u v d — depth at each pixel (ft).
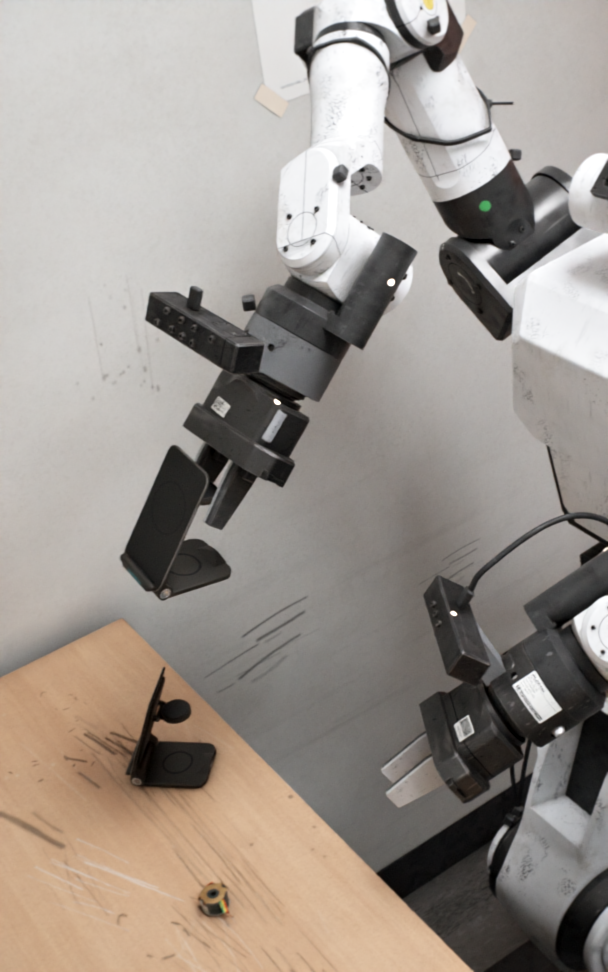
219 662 6.009
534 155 5.857
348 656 6.492
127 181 4.777
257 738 6.357
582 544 7.213
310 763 6.654
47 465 5.067
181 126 4.811
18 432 4.937
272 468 3.690
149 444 5.300
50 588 5.308
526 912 5.011
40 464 5.048
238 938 4.074
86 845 4.464
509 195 4.352
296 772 6.621
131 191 4.802
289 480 5.806
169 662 5.835
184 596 5.730
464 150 4.250
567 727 3.804
